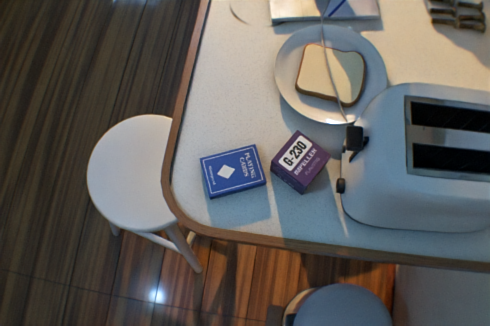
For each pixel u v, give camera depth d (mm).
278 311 1256
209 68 732
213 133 693
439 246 634
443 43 755
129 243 1363
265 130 695
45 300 1297
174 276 1330
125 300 1303
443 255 629
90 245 1359
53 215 1390
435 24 769
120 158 987
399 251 632
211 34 755
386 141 487
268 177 669
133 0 1679
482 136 488
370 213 573
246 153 662
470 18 764
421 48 750
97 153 988
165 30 1629
